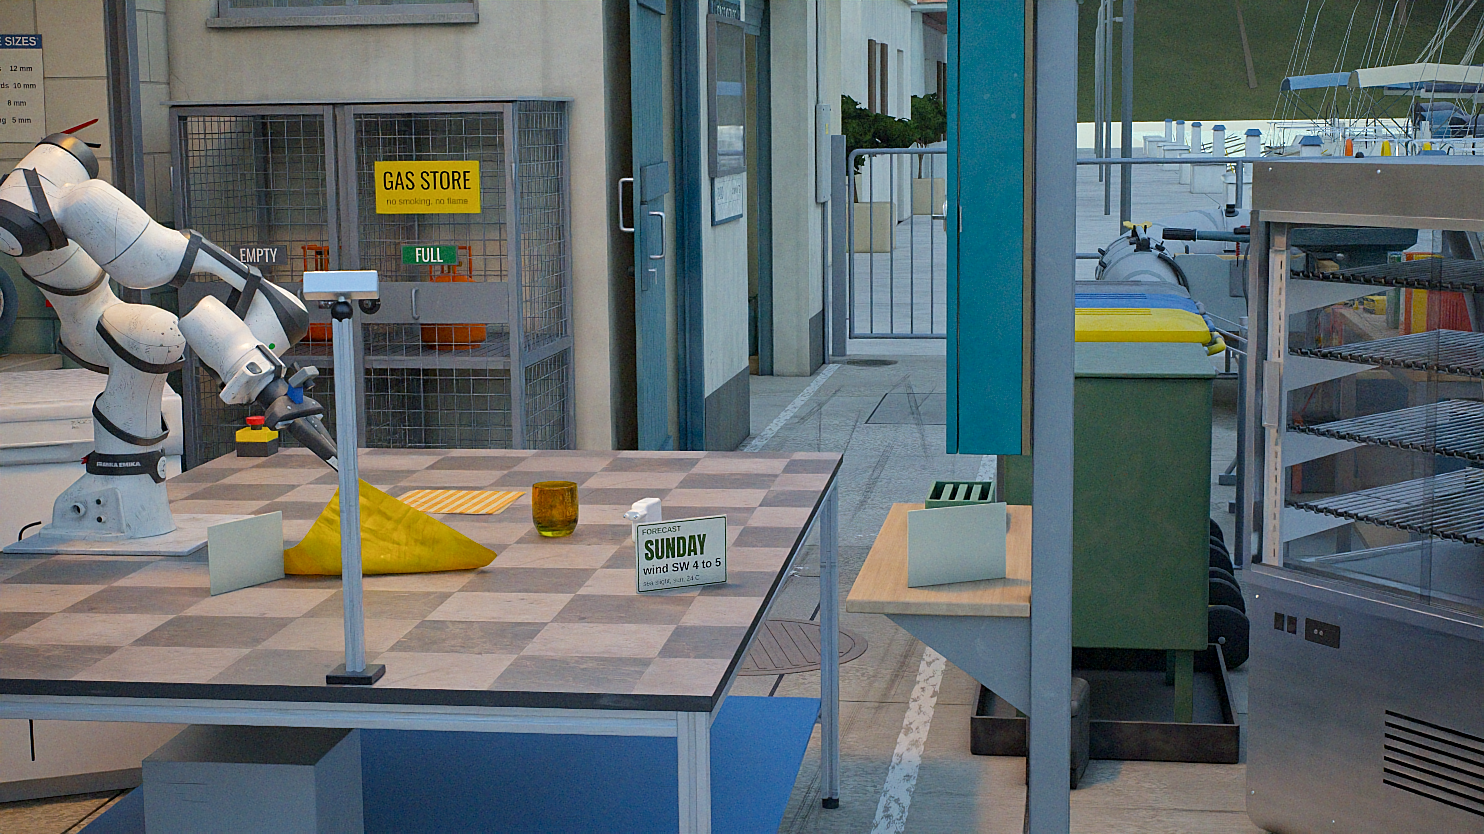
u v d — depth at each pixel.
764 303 12.050
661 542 3.194
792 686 5.531
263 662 2.813
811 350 12.055
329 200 6.285
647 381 7.052
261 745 3.485
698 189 8.543
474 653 2.847
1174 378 4.795
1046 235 2.735
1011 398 2.737
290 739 3.516
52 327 6.165
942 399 10.985
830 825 4.449
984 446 2.752
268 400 3.377
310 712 2.718
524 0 6.819
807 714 4.433
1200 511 4.826
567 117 6.811
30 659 2.845
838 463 4.380
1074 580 4.895
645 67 7.027
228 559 3.232
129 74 6.032
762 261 12.017
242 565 3.257
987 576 2.950
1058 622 2.804
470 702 2.668
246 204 6.887
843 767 4.842
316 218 7.033
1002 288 2.719
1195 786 4.674
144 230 3.356
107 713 2.747
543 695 2.654
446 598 3.174
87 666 2.804
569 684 2.685
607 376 6.951
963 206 2.712
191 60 7.025
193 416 6.462
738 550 3.495
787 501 3.930
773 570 3.339
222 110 6.299
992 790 4.665
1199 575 4.847
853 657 5.805
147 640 2.941
